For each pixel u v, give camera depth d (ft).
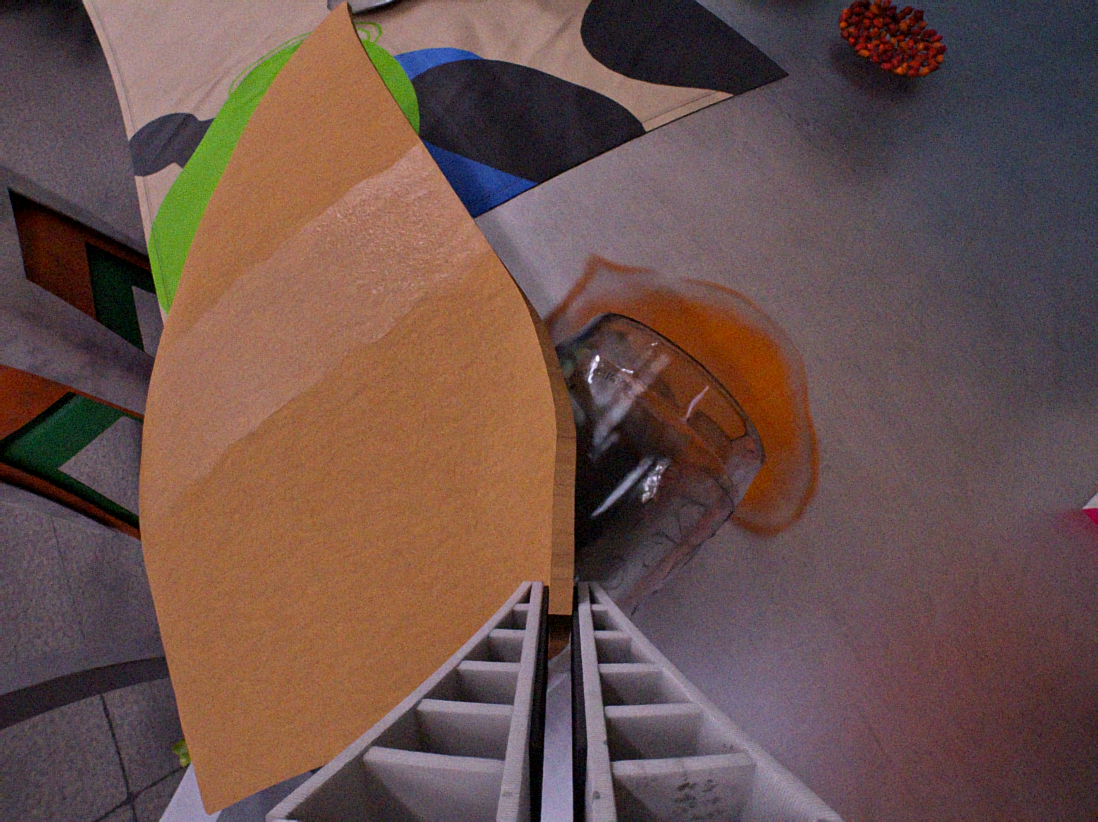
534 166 0.825
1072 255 0.749
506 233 0.795
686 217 0.789
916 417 0.686
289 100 0.594
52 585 3.042
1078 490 0.636
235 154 0.616
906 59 0.836
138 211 3.956
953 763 0.548
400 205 0.510
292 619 0.450
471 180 0.823
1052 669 0.572
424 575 0.437
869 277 0.750
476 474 0.449
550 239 0.788
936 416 0.684
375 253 0.507
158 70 1.004
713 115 0.848
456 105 0.875
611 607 0.311
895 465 0.669
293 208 0.541
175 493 0.517
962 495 0.649
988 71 0.880
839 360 0.715
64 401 1.786
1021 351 0.703
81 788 2.661
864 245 0.766
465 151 0.842
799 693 0.595
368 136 0.536
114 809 2.619
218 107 0.935
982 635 0.591
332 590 0.446
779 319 0.737
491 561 0.432
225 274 0.546
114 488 3.234
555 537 0.337
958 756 0.550
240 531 0.481
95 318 1.749
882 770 0.553
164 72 0.999
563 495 0.352
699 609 0.636
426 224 0.499
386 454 0.466
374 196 0.519
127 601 2.997
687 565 0.652
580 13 0.941
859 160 0.815
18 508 3.224
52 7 5.011
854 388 0.703
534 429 0.413
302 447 0.483
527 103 0.867
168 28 1.052
